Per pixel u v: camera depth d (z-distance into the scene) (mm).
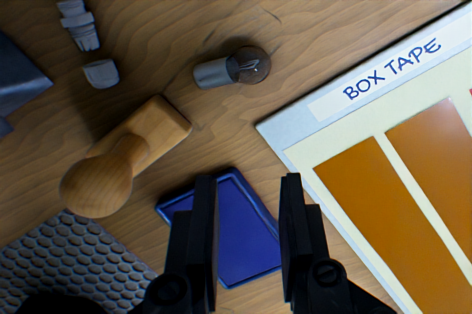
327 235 323
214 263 140
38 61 253
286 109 270
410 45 255
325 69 264
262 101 271
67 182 209
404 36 257
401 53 256
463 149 288
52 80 258
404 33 256
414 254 328
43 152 280
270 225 302
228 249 311
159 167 289
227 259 315
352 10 249
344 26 252
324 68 264
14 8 239
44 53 251
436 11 251
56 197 296
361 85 264
